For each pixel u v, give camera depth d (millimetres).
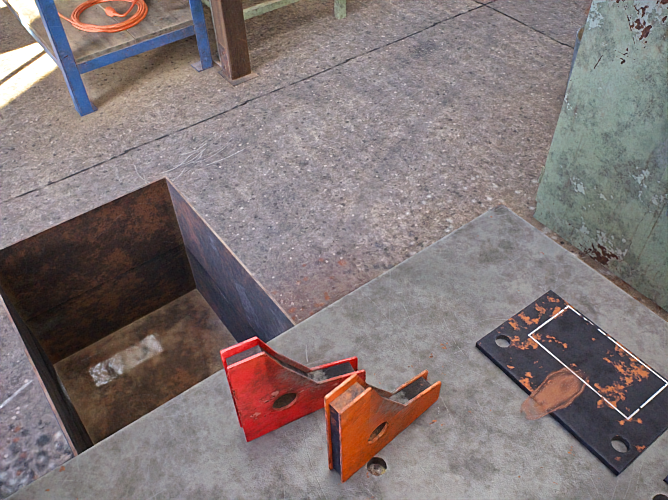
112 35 2385
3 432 1507
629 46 1420
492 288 614
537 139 2237
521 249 649
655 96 1423
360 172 2137
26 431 1508
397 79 2528
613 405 518
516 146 2212
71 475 495
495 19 2850
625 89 1478
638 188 1574
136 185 2120
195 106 2433
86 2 2545
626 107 1497
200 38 2515
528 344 561
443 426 516
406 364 557
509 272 628
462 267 634
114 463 501
